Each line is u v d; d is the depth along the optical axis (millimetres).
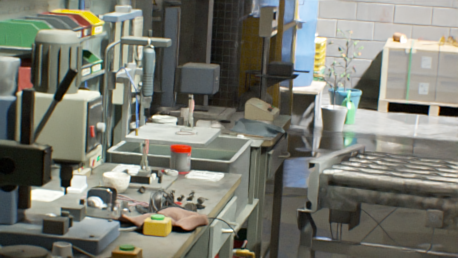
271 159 5738
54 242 3555
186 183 4596
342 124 11648
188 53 8844
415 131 11900
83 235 3575
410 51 12917
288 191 8861
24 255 3264
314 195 5323
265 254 6301
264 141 5645
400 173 5404
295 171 9603
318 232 7666
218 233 4399
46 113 3325
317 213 8229
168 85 6251
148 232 3797
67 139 3553
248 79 11054
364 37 14075
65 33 3551
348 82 14175
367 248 5346
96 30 4711
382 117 12680
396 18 13991
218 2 10441
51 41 3533
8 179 3246
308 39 11856
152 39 4890
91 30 4651
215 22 10538
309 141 10994
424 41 13877
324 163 5383
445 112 13308
